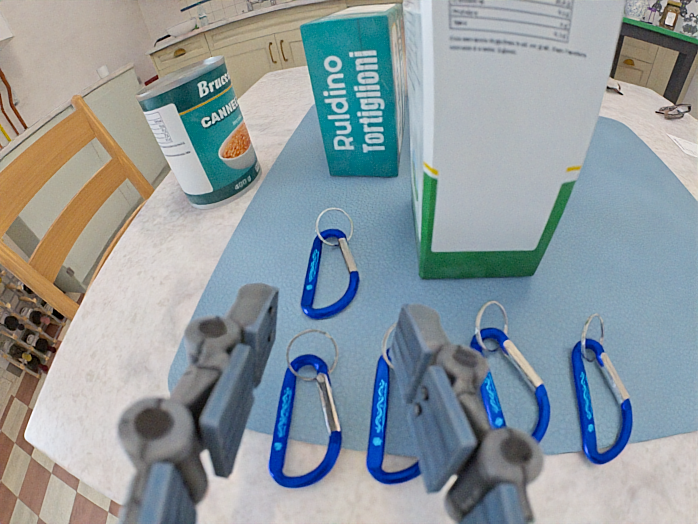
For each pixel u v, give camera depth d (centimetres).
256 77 166.6
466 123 9.1
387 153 21.0
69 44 111.5
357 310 15.7
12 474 66.8
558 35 6.1
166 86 15.7
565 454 9.5
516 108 8.3
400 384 9.3
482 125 9.1
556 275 15.0
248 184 24.5
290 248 19.2
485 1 5.9
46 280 32.2
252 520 9.8
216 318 7.7
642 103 33.1
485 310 14.5
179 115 17.6
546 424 9.9
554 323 13.3
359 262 17.7
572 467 9.0
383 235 18.8
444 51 7.4
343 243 17.9
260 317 8.4
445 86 8.2
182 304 17.9
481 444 5.2
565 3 5.2
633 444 8.6
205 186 22.4
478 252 14.1
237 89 173.6
